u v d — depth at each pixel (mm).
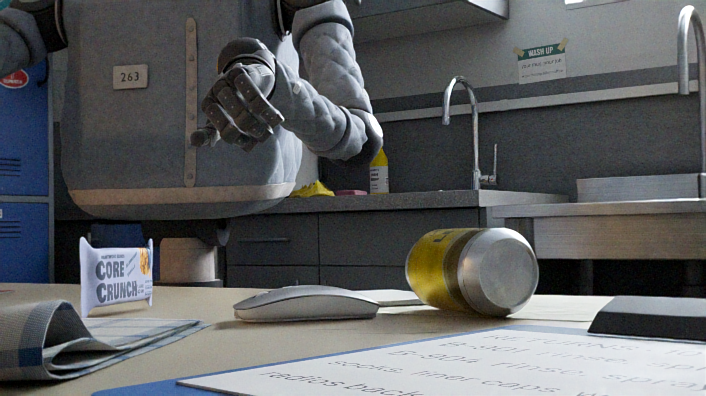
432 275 689
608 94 2564
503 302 652
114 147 1527
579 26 2632
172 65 1519
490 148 2784
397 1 2617
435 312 713
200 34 1517
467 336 522
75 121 1570
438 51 2893
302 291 664
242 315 660
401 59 2970
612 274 2564
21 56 1560
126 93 1532
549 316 664
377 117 3000
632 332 502
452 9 2616
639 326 504
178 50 1520
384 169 2856
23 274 2764
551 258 2093
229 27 1510
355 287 2363
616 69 2568
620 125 2558
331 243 2408
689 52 2456
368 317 691
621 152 2555
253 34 1543
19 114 2772
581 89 2624
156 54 1524
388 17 2700
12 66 1550
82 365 428
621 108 2558
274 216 2519
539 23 2702
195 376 403
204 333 602
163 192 1487
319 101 1212
